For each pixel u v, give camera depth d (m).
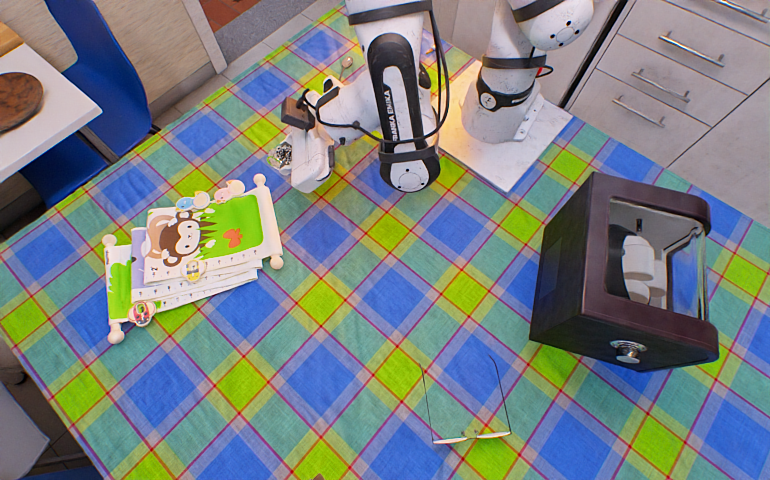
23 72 0.998
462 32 1.650
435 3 1.906
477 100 0.862
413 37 0.500
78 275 0.791
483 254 0.811
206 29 1.820
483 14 1.525
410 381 0.707
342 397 0.696
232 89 1.001
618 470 0.649
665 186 0.880
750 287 0.781
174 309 0.762
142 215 0.849
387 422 0.679
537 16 0.582
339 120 0.642
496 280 0.787
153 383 0.705
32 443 0.903
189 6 1.695
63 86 1.006
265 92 0.997
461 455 0.658
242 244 0.806
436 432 0.672
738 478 0.644
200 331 0.744
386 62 0.501
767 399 0.694
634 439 0.668
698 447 0.663
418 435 0.670
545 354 0.727
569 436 0.670
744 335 0.741
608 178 0.632
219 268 0.783
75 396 0.696
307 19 2.194
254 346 0.733
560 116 0.952
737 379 0.708
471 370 0.715
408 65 0.505
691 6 1.125
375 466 0.651
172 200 0.865
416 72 0.526
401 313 0.759
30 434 0.917
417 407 0.689
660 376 0.711
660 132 1.450
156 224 0.820
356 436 0.670
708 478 0.644
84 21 1.189
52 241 0.823
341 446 0.663
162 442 0.666
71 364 0.719
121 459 0.655
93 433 0.672
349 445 0.664
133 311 0.737
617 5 1.270
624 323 0.534
